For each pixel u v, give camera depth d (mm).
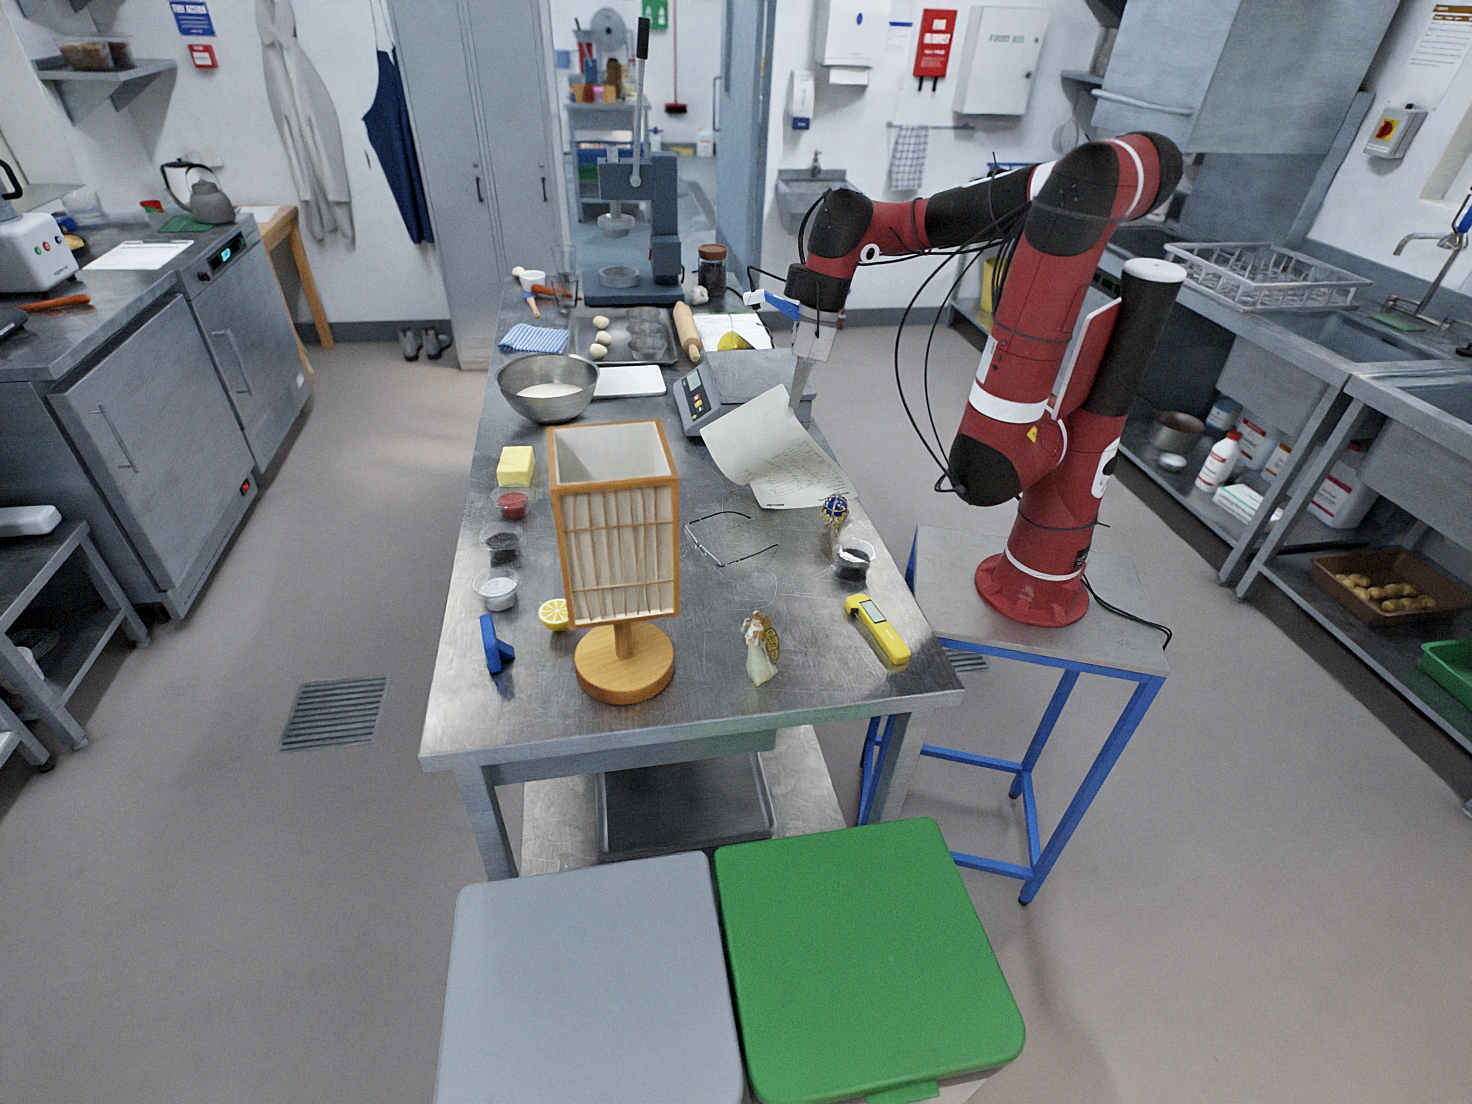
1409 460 2144
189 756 2002
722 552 1358
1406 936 1749
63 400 1881
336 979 1581
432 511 2939
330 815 1882
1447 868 1893
